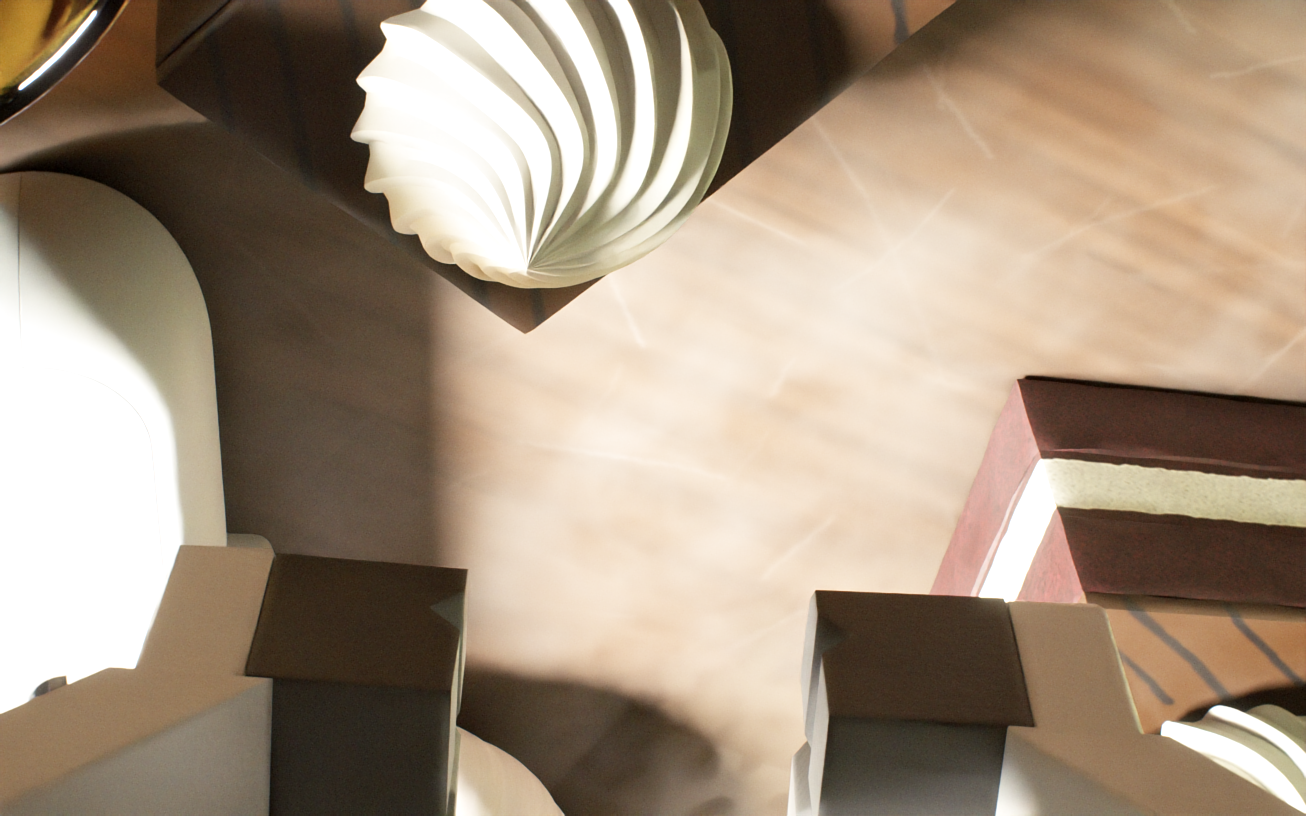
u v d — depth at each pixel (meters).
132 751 0.142
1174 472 0.419
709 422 0.424
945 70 0.391
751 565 0.443
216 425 0.387
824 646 0.162
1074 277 0.416
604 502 0.432
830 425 0.427
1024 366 0.425
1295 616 0.403
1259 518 0.416
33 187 0.374
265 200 0.391
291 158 0.336
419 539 0.432
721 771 0.469
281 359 0.408
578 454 0.425
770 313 0.413
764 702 0.461
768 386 0.421
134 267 0.370
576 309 0.409
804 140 0.395
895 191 0.403
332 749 0.152
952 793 0.153
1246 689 0.409
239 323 0.403
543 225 0.311
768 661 0.455
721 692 0.459
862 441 0.430
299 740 0.152
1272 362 0.430
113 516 0.380
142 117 0.380
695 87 0.318
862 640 0.159
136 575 0.385
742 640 0.453
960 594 0.437
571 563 0.438
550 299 0.352
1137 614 0.397
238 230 0.394
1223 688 0.408
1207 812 0.143
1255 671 0.407
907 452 0.433
